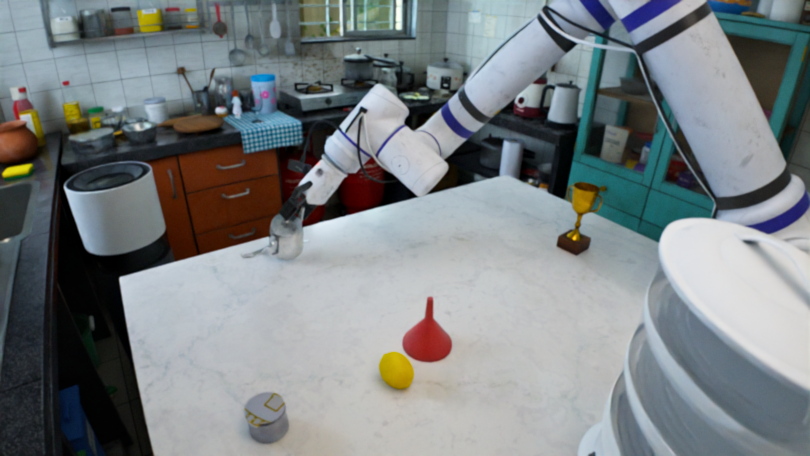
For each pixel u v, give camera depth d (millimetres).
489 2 2824
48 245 1042
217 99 2362
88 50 1967
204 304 908
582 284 1016
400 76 2947
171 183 1971
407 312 911
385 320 886
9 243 1035
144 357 761
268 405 628
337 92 2482
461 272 1050
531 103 2358
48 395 656
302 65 2689
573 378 755
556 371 770
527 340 843
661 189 1848
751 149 637
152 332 822
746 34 1403
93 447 1165
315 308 913
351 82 2942
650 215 1923
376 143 950
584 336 854
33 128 1741
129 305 891
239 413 669
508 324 884
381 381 743
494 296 968
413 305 932
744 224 684
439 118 1026
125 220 1119
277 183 2306
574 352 814
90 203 1060
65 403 1111
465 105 975
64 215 1617
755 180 651
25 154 1594
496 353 810
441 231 1230
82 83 2011
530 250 1151
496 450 627
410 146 941
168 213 2018
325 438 638
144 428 1509
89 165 1705
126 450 1419
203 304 908
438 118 1028
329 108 2502
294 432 644
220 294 941
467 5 2985
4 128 1604
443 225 1263
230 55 2380
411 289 983
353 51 2854
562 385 741
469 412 689
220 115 2276
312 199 983
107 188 1085
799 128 1641
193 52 2280
